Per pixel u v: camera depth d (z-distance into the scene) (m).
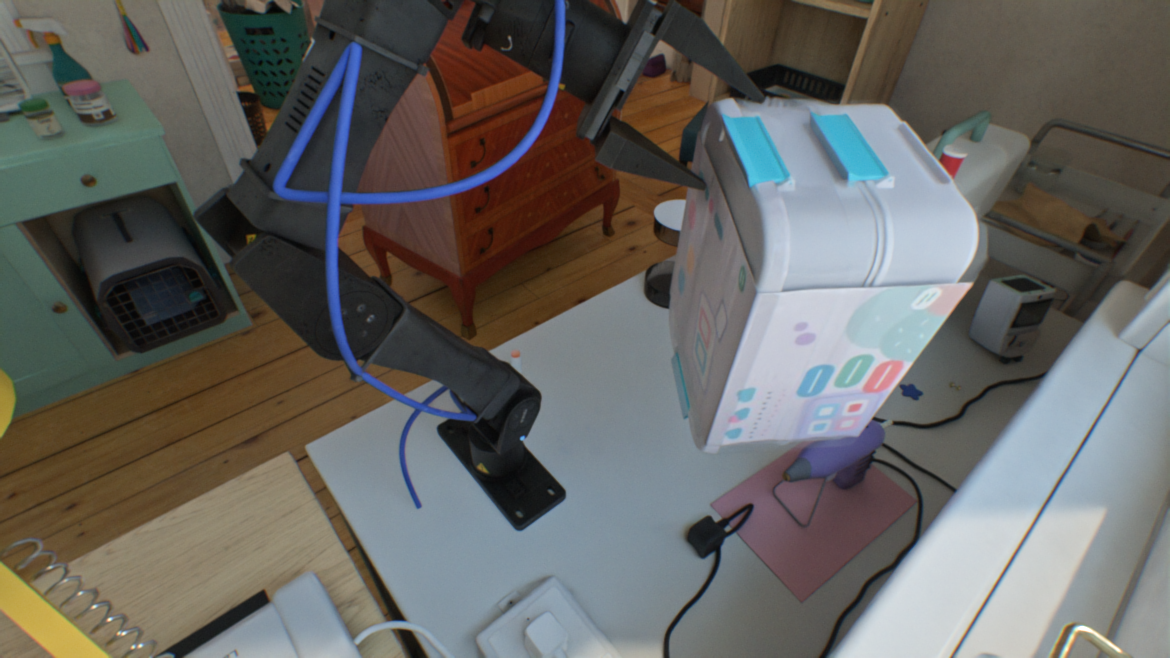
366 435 0.746
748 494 0.699
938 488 0.717
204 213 0.370
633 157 0.438
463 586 0.605
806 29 1.744
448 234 1.734
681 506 0.685
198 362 1.866
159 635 0.573
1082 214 1.085
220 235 0.383
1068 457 0.465
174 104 1.906
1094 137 1.247
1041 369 0.886
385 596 0.920
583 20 0.395
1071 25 1.314
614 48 0.401
